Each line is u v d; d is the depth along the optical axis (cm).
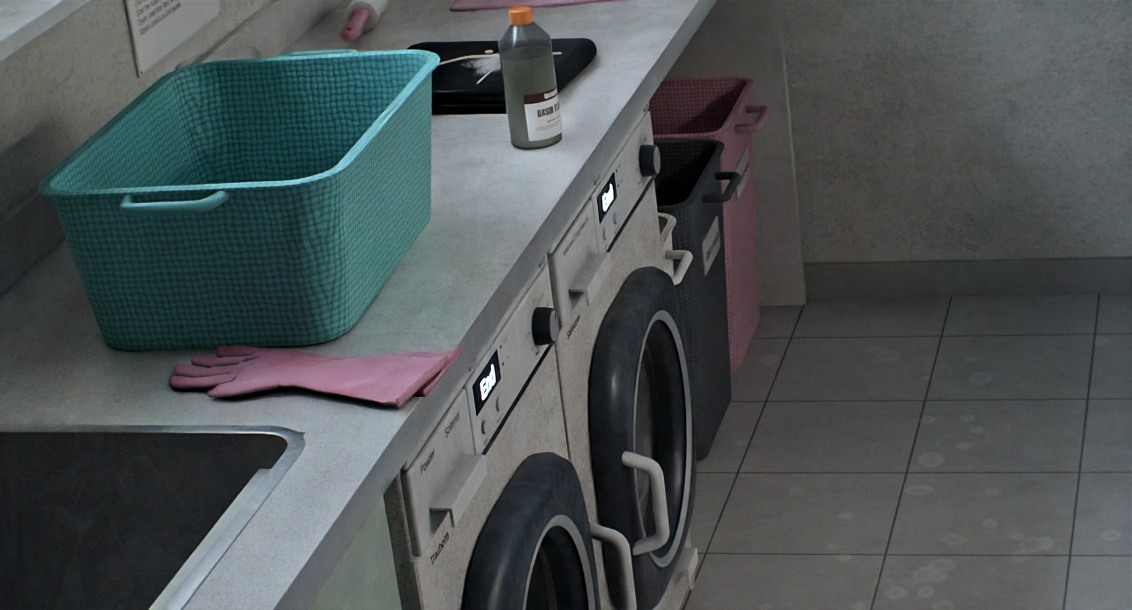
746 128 458.1
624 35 367.1
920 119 481.1
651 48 358.7
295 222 257.0
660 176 449.7
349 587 241.7
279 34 379.9
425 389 248.2
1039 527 396.6
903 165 485.6
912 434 435.3
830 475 423.9
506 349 287.1
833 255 496.7
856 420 443.6
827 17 477.8
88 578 255.5
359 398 247.2
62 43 312.1
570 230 316.5
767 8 475.9
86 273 266.0
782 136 485.3
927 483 416.5
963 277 490.7
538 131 318.5
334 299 262.9
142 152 289.0
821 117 486.0
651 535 354.1
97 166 276.9
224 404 252.3
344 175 259.7
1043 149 477.2
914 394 451.1
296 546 219.7
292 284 260.6
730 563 398.2
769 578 391.8
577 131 325.2
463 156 320.9
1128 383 444.2
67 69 313.4
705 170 429.6
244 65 301.8
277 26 379.1
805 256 498.3
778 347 479.3
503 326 287.3
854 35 477.9
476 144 325.0
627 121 334.7
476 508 276.7
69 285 292.1
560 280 310.7
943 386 452.9
